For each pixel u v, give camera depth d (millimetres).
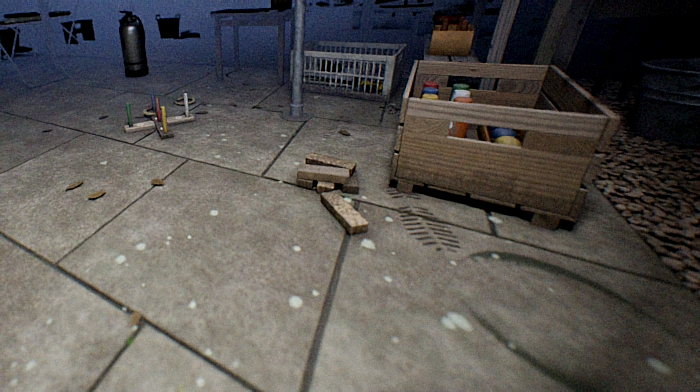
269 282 721
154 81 2394
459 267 729
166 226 916
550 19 1135
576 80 1827
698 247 769
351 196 983
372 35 3610
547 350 578
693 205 897
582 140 739
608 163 1085
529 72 1105
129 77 2565
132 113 1797
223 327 633
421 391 526
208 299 692
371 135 1352
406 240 807
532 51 2448
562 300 657
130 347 611
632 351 579
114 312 680
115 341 625
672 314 635
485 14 2730
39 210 1030
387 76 1647
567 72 1940
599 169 1046
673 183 967
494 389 528
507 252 762
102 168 1251
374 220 880
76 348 619
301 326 625
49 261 831
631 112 1398
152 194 1067
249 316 650
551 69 1057
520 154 801
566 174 772
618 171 1042
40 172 1253
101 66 3047
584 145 740
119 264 798
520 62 2187
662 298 662
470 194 888
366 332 609
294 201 982
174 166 1230
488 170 846
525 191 821
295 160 1204
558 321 621
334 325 624
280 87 2077
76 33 4714
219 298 692
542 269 717
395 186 1009
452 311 639
